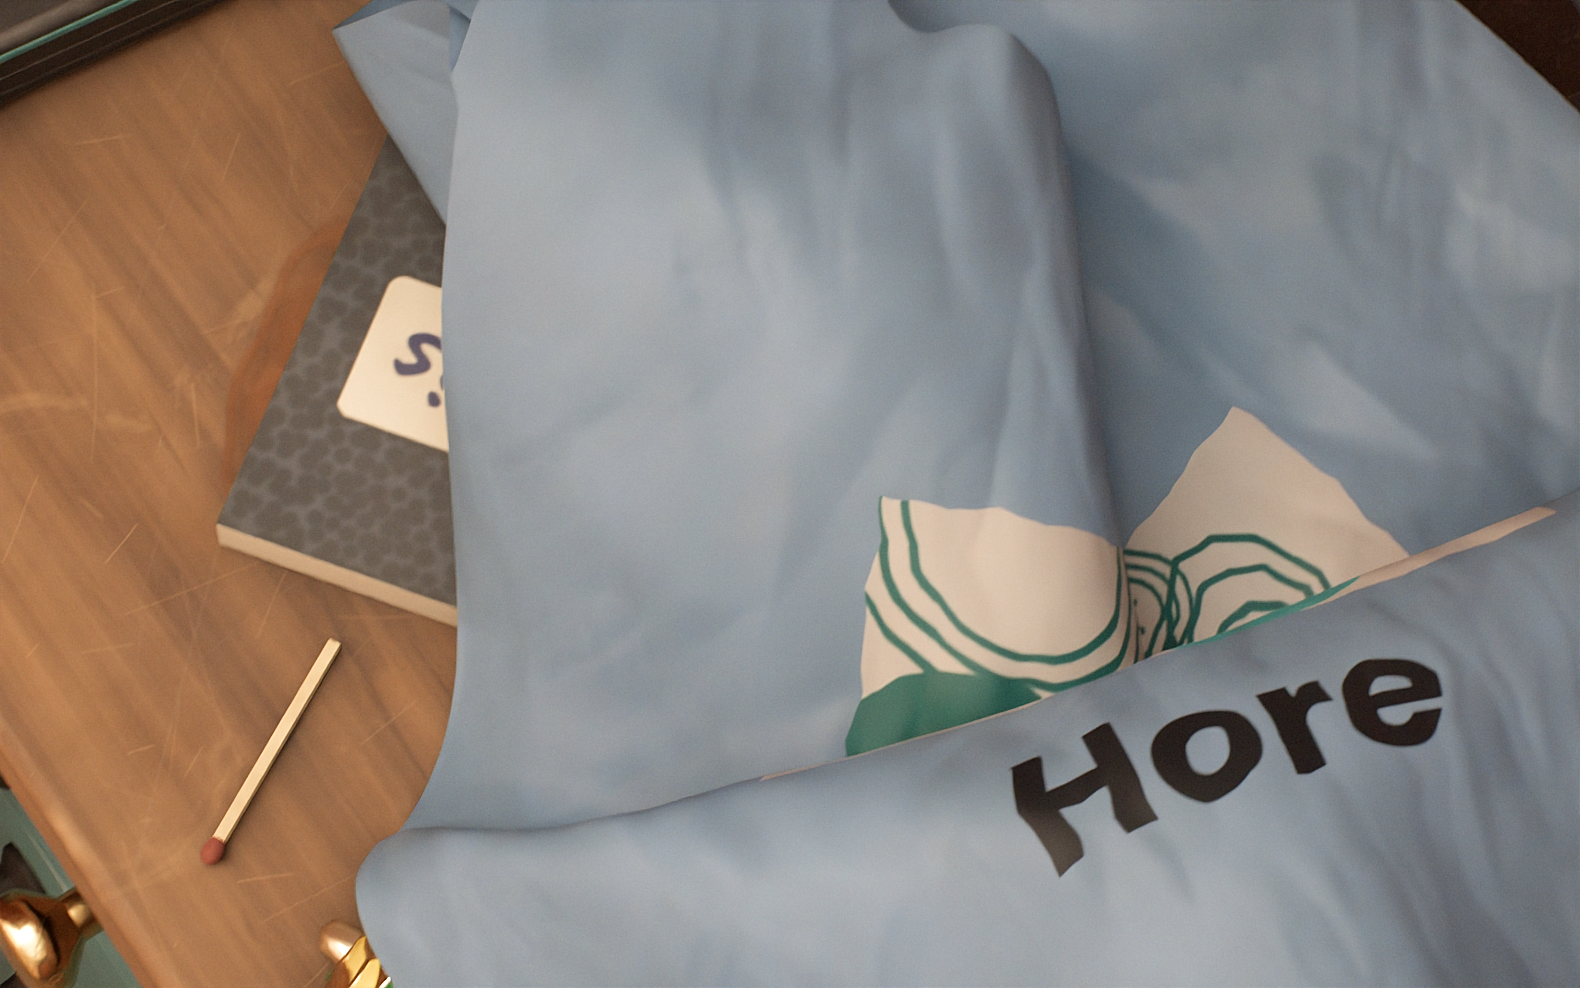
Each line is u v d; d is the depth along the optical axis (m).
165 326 0.891
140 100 0.910
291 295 0.895
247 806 0.852
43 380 0.886
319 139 0.908
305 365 0.878
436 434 0.873
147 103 0.910
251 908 0.845
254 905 0.845
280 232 0.900
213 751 0.857
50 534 0.873
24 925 0.878
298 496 0.867
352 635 0.867
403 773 0.857
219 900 0.846
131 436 0.882
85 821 0.851
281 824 0.852
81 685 0.861
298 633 0.867
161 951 0.841
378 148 0.908
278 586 0.871
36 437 0.881
